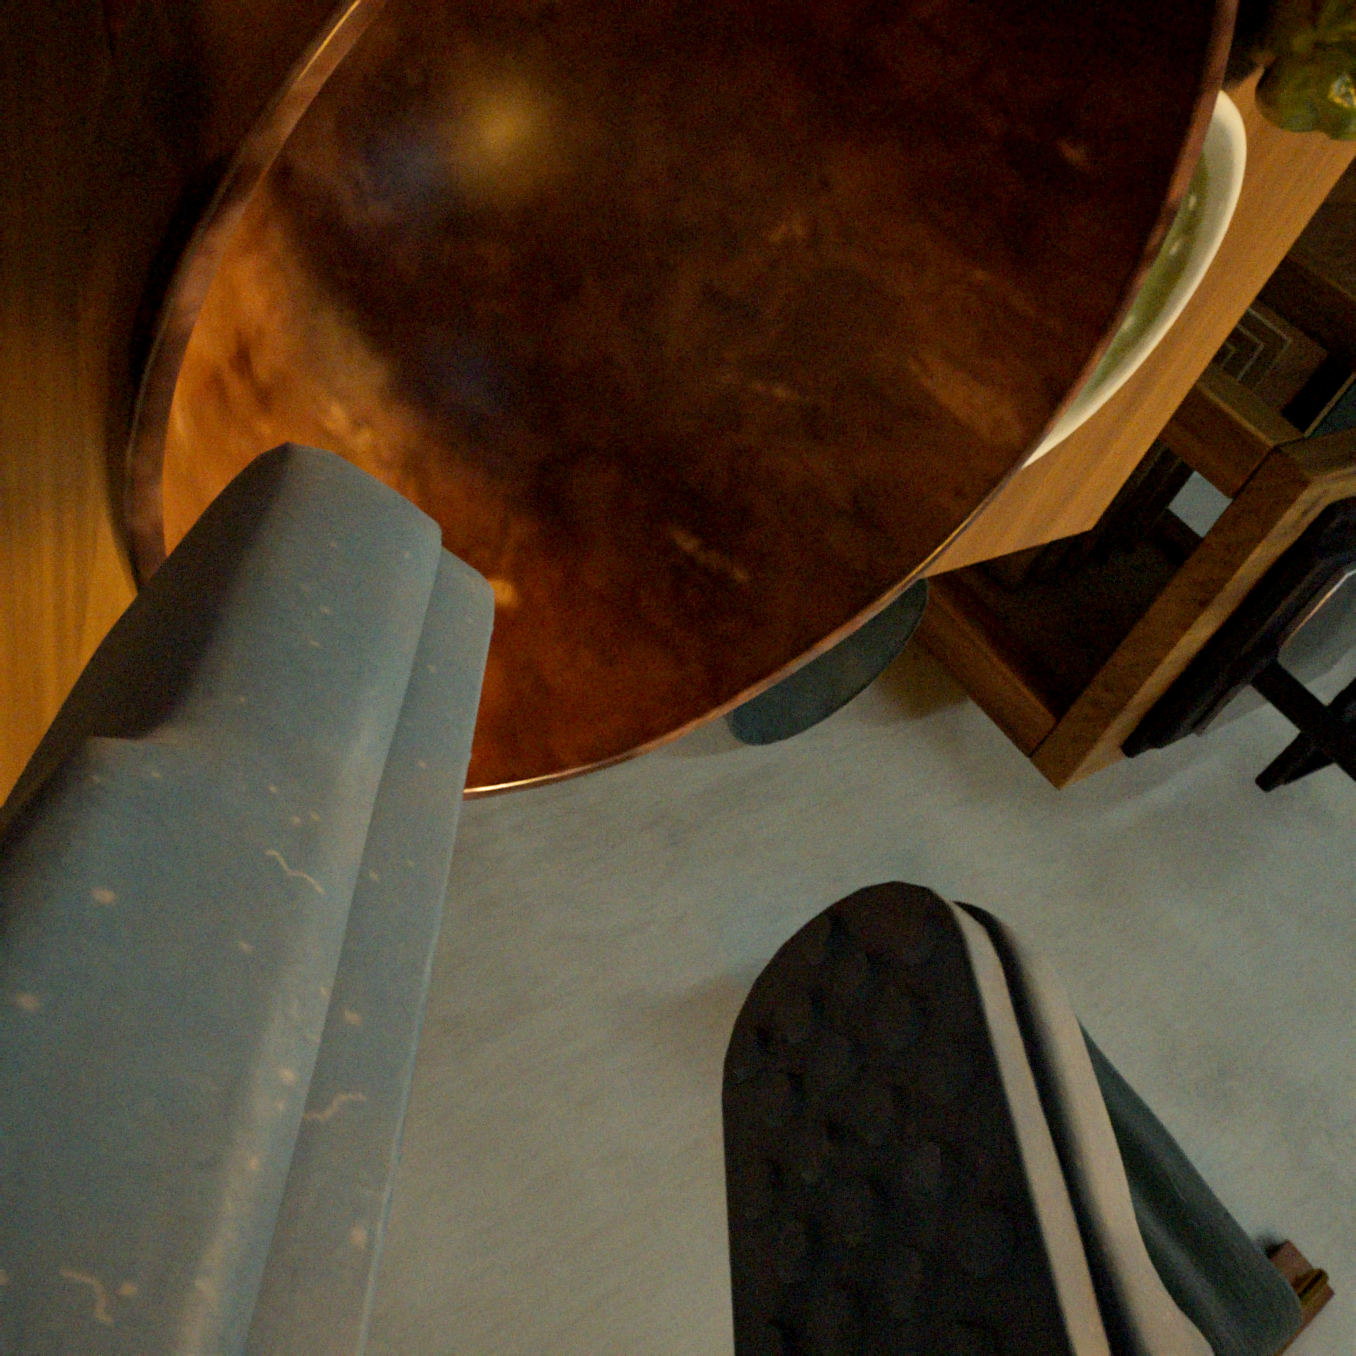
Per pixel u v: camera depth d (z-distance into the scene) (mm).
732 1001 1470
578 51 155
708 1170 1319
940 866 1728
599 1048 1373
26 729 208
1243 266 349
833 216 166
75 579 191
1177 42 125
